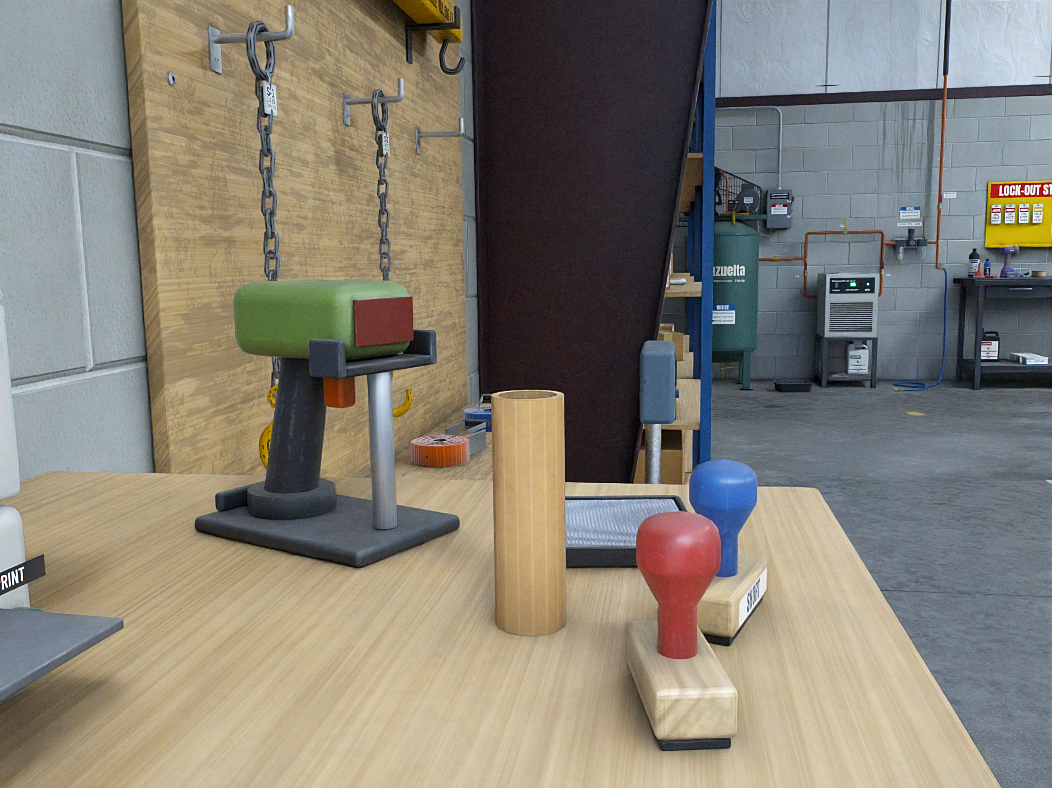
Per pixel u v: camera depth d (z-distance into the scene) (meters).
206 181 1.036
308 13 1.320
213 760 0.313
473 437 1.733
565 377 2.651
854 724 0.330
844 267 8.307
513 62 2.550
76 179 0.849
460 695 0.357
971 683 2.463
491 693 0.358
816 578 0.480
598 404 2.647
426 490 0.677
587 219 2.579
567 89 2.538
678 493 0.657
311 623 0.431
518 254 2.622
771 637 0.407
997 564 3.398
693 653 0.336
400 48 1.761
